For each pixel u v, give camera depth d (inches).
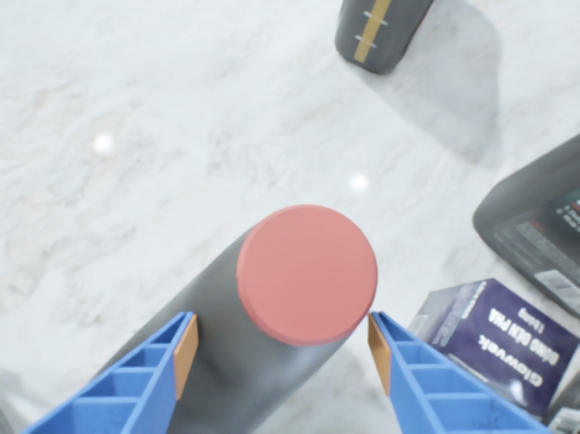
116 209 13.95
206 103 15.06
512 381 10.02
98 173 14.18
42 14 15.34
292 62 15.72
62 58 15.01
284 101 15.33
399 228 14.59
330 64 15.83
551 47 16.81
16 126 14.31
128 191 14.12
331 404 13.12
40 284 13.23
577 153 10.21
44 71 14.84
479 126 15.74
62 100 14.66
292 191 14.58
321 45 15.98
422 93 15.86
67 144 14.31
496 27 16.82
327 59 15.87
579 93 16.43
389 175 15.01
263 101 15.26
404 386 4.31
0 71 14.71
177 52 15.43
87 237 13.67
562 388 13.80
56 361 12.76
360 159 15.06
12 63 14.82
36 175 13.99
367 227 14.51
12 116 14.38
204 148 14.68
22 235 13.52
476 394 3.93
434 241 14.59
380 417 13.15
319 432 12.91
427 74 16.07
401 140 15.35
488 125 15.78
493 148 15.58
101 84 14.91
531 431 3.42
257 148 14.83
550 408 13.41
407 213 14.74
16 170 13.97
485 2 17.05
